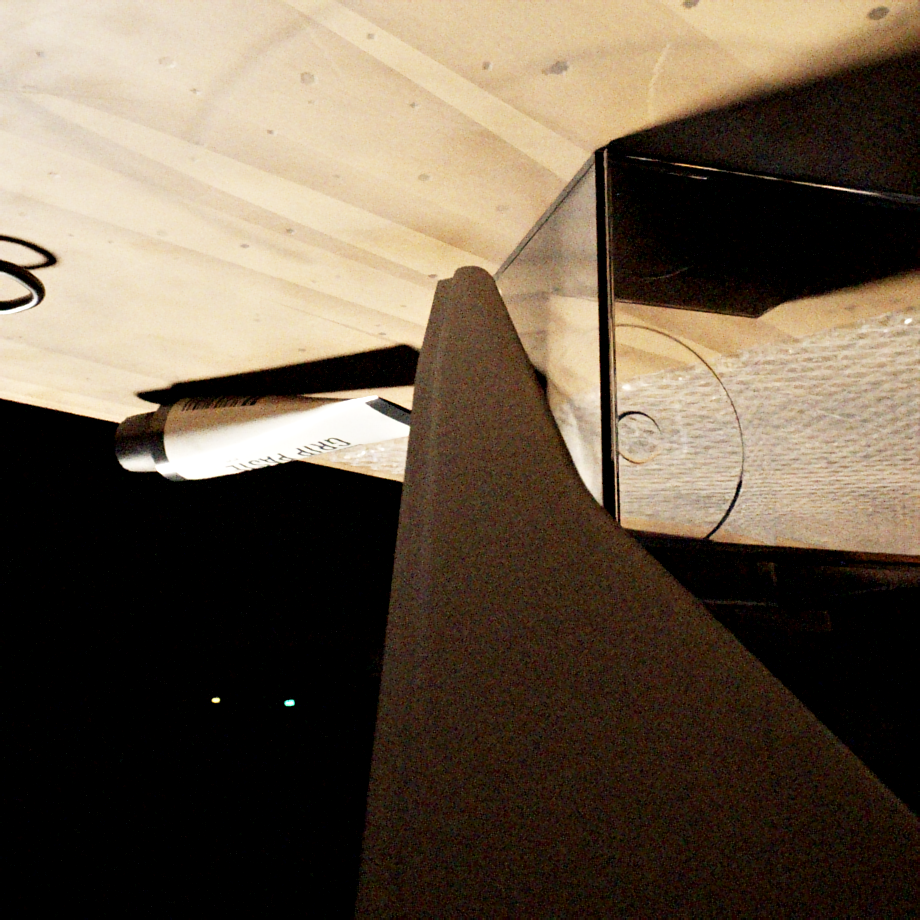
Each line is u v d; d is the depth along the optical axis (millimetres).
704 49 182
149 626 5478
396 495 2310
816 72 187
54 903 5209
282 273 281
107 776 5547
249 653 2483
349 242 261
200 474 379
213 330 326
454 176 227
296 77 193
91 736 5540
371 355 345
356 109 203
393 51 185
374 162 222
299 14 175
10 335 336
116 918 5393
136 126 211
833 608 2968
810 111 199
